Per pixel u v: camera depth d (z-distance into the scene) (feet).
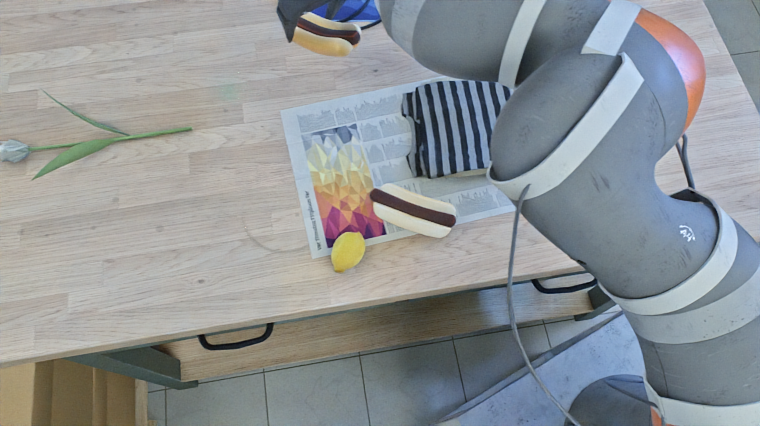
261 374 5.643
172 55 3.516
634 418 2.563
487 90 3.292
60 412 3.956
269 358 5.174
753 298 1.610
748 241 1.661
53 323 2.877
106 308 2.907
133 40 3.557
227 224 3.088
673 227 1.559
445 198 3.153
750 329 1.618
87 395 4.369
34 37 3.560
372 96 3.408
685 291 1.597
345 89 3.429
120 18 3.623
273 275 2.979
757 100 6.914
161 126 3.321
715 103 3.404
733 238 1.620
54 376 3.953
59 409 3.950
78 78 3.445
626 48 1.543
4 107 3.363
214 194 3.156
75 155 3.159
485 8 1.717
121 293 2.938
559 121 1.474
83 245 3.037
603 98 1.454
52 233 3.062
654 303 1.653
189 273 2.981
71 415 4.093
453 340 5.786
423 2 1.770
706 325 1.632
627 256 1.577
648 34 1.588
